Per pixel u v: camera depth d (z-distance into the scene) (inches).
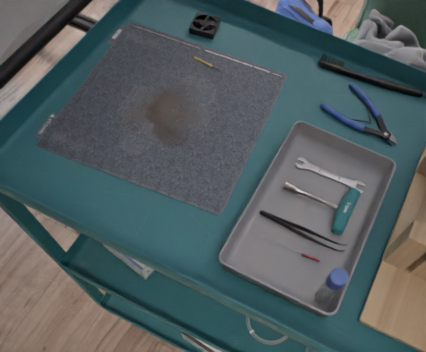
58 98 24.03
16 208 25.81
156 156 22.82
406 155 24.13
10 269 53.88
